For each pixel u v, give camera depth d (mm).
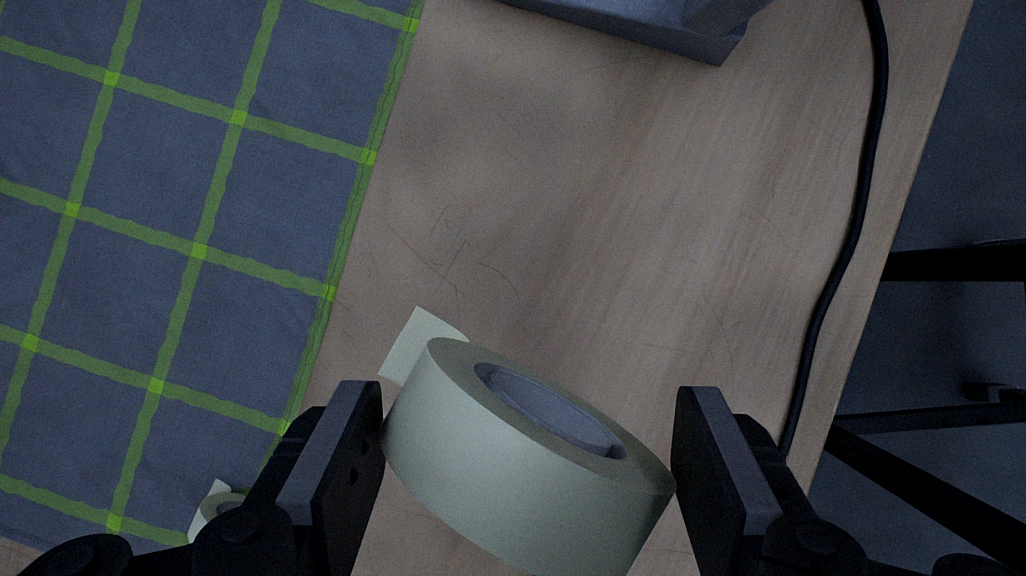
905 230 1250
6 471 460
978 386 1209
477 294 439
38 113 458
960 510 658
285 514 88
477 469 103
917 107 420
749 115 427
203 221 450
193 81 451
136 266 454
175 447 451
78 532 457
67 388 457
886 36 421
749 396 427
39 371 458
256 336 448
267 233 447
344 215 444
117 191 454
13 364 460
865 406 1255
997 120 1239
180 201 451
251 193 448
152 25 452
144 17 453
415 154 441
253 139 448
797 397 419
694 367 430
